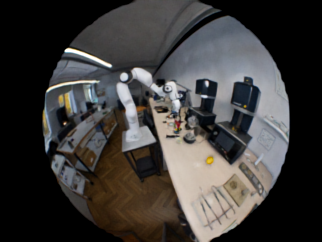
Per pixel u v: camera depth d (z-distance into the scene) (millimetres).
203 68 1104
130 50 2051
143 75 531
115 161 1367
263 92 276
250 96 278
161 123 1110
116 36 879
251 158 398
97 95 4057
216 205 193
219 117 1012
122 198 694
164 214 557
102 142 1594
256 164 296
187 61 1519
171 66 2601
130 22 516
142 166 1071
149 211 587
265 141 293
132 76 498
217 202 209
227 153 474
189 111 1091
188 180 392
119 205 557
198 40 882
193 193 306
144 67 4290
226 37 356
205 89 755
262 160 282
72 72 1074
